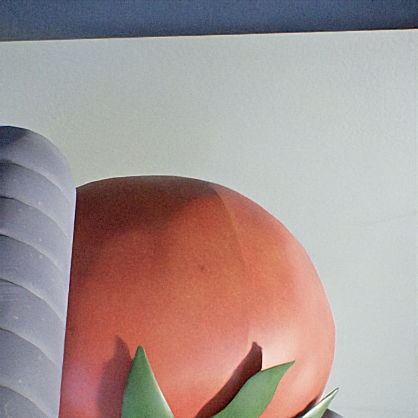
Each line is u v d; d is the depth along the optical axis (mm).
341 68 159
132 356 98
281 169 171
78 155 164
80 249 102
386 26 107
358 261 187
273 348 104
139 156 166
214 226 108
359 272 189
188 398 101
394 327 200
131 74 156
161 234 105
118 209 107
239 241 108
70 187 94
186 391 100
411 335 202
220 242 107
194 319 100
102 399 98
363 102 164
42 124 160
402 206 180
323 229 181
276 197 175
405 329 201
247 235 109
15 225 81
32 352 71
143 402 97
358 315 197
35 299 76
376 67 160
